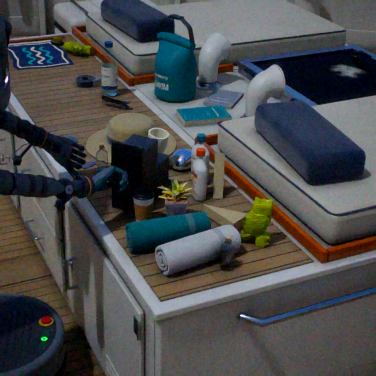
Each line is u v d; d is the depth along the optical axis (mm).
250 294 2079
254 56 3676
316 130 2458
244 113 3087
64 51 3781
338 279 2228
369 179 2385
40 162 2879
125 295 2162
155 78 3227
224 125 2743
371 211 2254
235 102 3220
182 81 3178
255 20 3923
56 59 3674
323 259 2181
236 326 2131
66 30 5251
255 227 2212
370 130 2720
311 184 2346
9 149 3396
